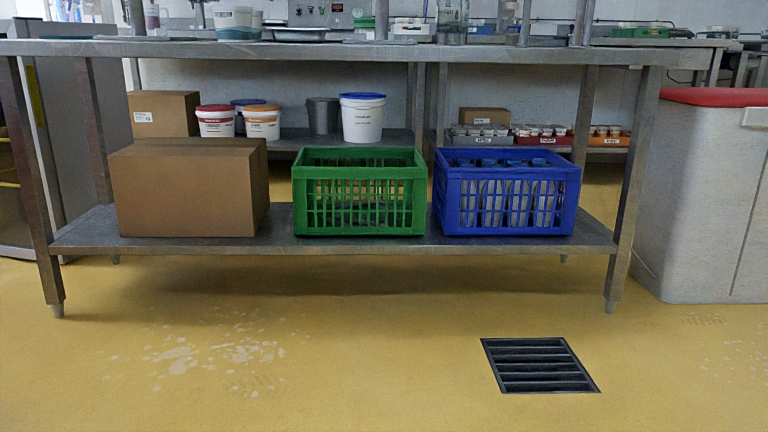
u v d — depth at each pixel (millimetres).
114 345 1425
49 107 1765
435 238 1573
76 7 7673
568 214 1581
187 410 1183
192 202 1514
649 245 1769
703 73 3539
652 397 1251
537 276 1884
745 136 1497
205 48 1292
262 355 1391
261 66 3409
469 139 2981
